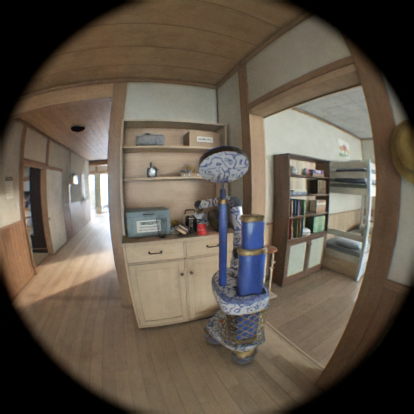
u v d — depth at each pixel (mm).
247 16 825
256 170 1587
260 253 1057
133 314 1798
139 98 1758
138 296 1487
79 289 2107
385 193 570
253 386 902
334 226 3167
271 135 2403
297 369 982
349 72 606
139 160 1830
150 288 1529
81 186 5969
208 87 2007
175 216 2026
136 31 927
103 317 1644
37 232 3083
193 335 1541
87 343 1188
